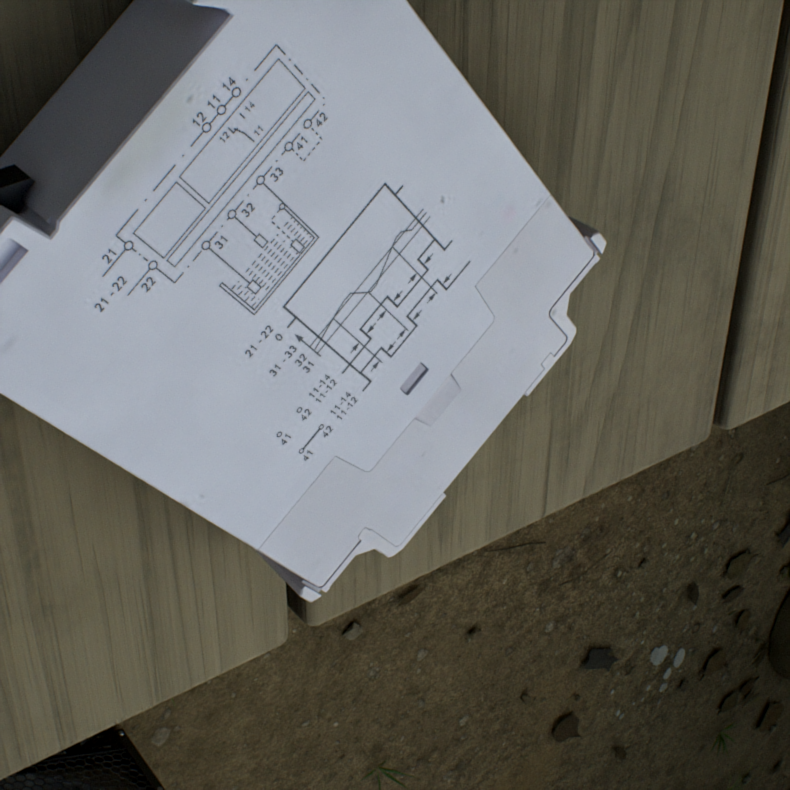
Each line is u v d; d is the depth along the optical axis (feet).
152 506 0.741
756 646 7.209
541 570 5.575
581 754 6.564
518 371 0.764
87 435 0.599
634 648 6.400
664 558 6.154
